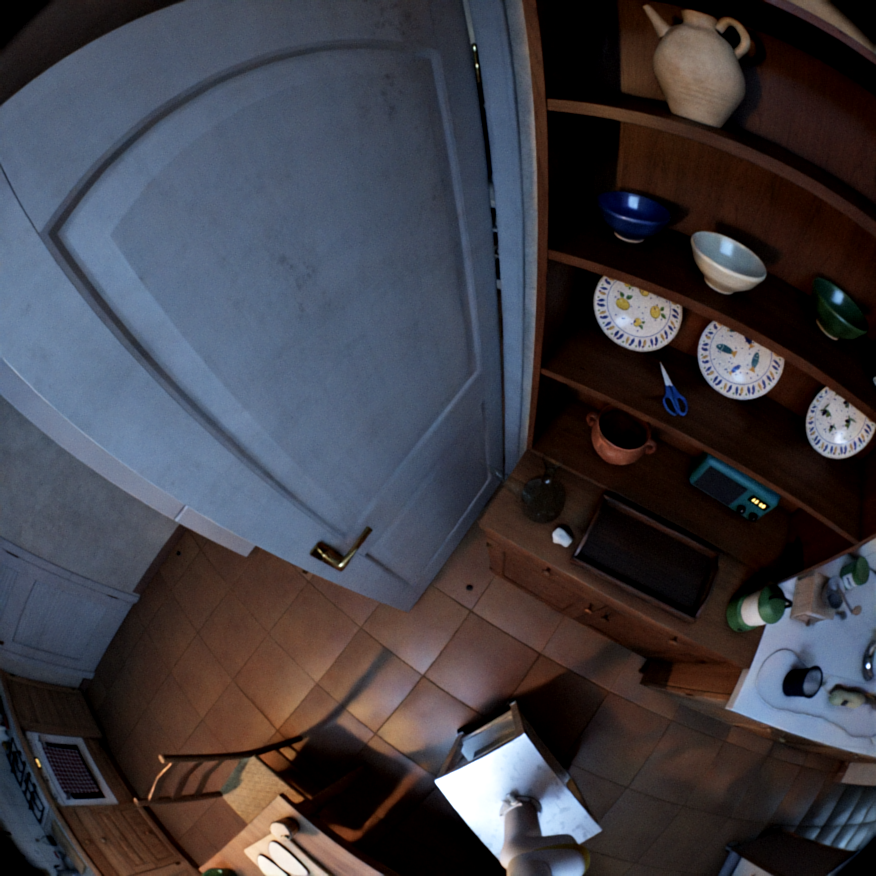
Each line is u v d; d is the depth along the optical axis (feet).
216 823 3.312
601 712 4.144
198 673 5.189
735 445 1.859
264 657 5.329
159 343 1.106
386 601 4.391
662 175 1.450
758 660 1.929
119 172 0.639
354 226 1.608
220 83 0.703
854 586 1.736
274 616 5.734
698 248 1.236
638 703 4.076
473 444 4.425
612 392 2.222
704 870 1.589
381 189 1.604
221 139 0.859
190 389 1.319
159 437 1.241
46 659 3.757
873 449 1.358
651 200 1.537
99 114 0.425
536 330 2.169
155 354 1.114
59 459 3.894
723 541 2.535
